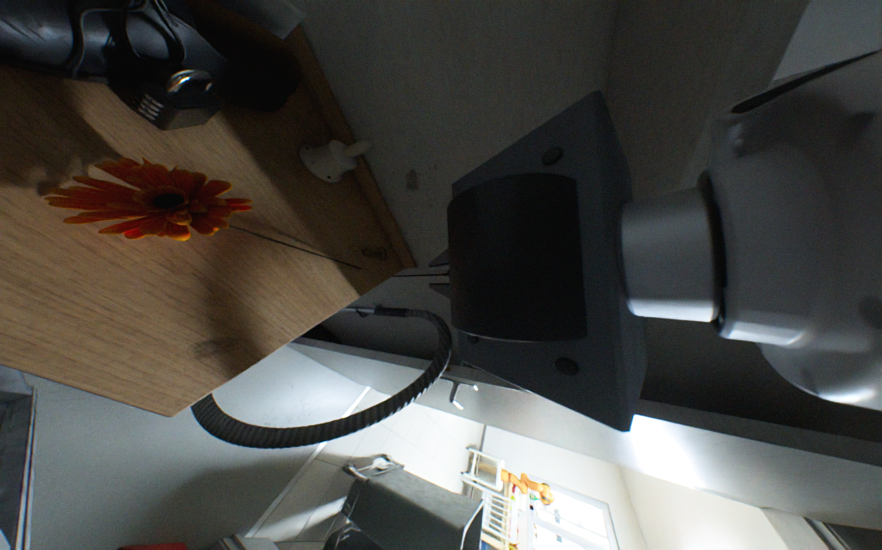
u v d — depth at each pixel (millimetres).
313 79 317
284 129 295
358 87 318
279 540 941
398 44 271
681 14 121
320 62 313
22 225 140
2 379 419
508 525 2446
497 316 51
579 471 3341
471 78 270
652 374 532
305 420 1070
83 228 159
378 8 255
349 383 1329
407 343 912
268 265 269
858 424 429
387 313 620
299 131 314
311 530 1070
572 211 52
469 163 339
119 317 171
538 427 707
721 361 436
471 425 3565
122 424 603
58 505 519
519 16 224
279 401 968
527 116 276
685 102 121
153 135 191
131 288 177
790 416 475
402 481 1243
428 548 900
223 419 350
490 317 52
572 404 54
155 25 154
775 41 89
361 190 424
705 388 503
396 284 637
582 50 225
